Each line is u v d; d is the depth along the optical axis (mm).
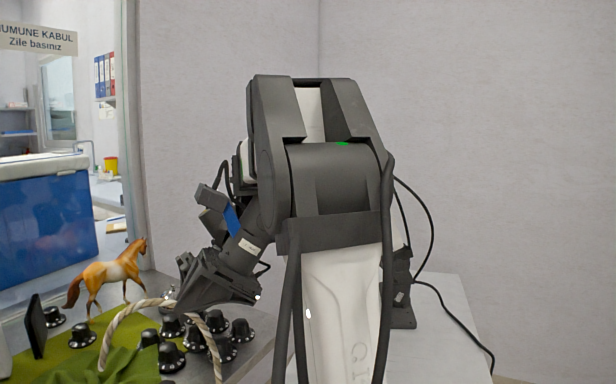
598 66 1153
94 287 642
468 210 1533
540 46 1250
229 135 1196
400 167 1660
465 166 1505
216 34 1067
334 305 210
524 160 1370
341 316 208
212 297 465
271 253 1537
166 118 933
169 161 963
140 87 841
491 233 1497
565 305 1372
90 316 683
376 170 233
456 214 1564
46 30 627
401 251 700
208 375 542
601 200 1235
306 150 225
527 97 1317
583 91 1200
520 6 1254
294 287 173
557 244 1354
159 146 923
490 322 1563
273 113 232
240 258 460
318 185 216
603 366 1316
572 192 1290
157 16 848
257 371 1515
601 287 1282
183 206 1032
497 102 1383
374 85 1644
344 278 214
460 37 1404
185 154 1018
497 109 1389
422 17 1465
